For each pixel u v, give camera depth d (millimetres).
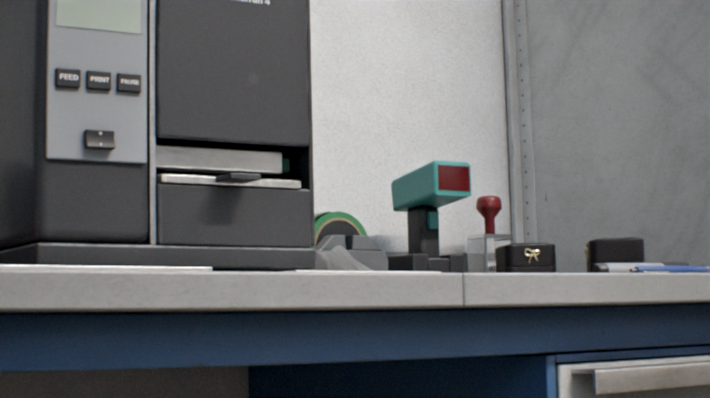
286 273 1010
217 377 1734
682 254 1754
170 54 1120
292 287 1012
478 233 2007
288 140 1179
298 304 1013
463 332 1160
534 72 2030
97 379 1637
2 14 1144
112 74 1083
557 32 1986
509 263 1580
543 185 2004
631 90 1847
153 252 1093
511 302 1133
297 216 1176
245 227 1145
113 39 1087
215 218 1130
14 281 886
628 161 1848
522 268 1579
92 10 1077
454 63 2014
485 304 1117
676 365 1260
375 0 1941
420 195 1773
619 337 1269
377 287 1056
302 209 1180
